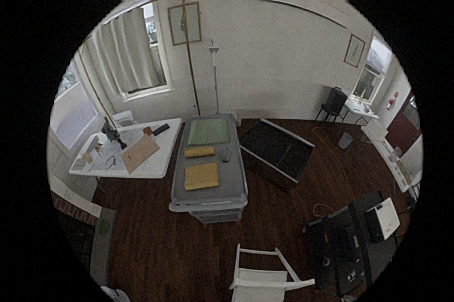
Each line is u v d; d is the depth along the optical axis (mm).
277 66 1750
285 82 1976
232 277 929
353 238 623
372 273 262
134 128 1264
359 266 498
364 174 1648
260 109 2419
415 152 1067
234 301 530
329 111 1987
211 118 1131
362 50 1180
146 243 1074
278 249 1107
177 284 828
